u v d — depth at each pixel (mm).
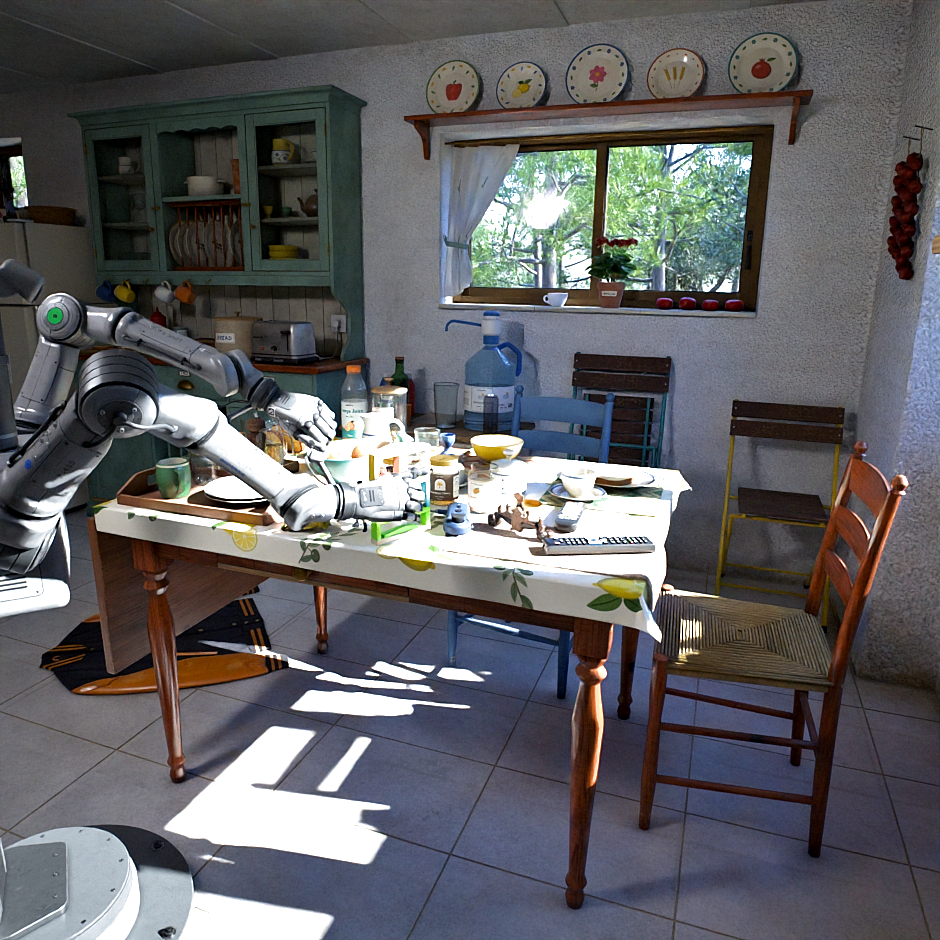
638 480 1821
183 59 3386
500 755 1934
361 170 3343
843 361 2815
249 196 3261
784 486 3002
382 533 1388
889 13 2498
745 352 2936
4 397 1090
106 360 856
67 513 3852
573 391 3175
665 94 2778
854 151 2636
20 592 1064
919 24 2338
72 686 2194
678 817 1707
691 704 2179
